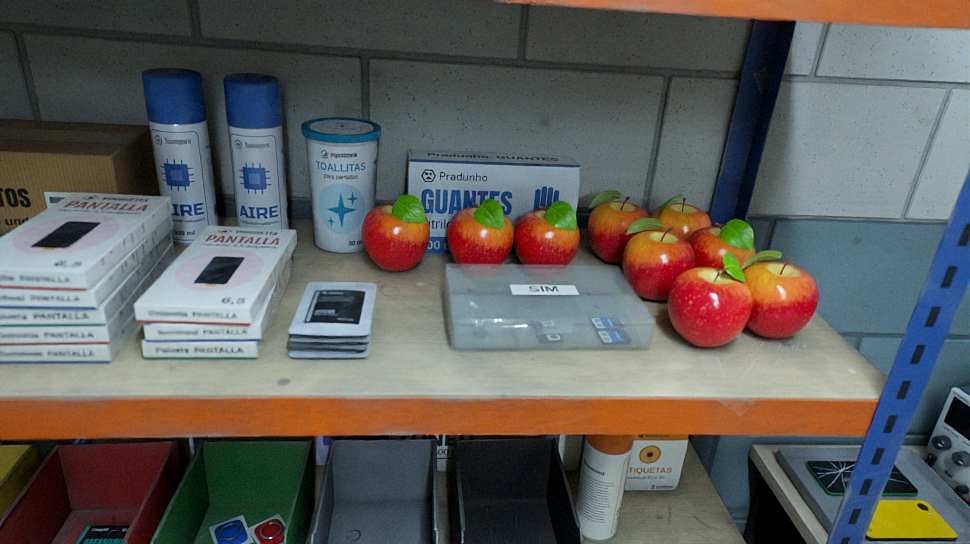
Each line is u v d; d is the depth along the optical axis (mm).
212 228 730
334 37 835
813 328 736
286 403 561
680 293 656
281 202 815
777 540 1259
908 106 944
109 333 576
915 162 981
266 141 771
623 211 822
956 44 913
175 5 804
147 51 823
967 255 558
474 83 874
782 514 1232
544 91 887
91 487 876
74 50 816
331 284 685
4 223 739
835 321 1088
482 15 840
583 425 601
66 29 809
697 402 602
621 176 948
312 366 599
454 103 883
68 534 853
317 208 808
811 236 1017
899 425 631
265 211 803
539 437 990
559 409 591
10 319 556
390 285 756
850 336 1108
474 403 579
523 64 874
